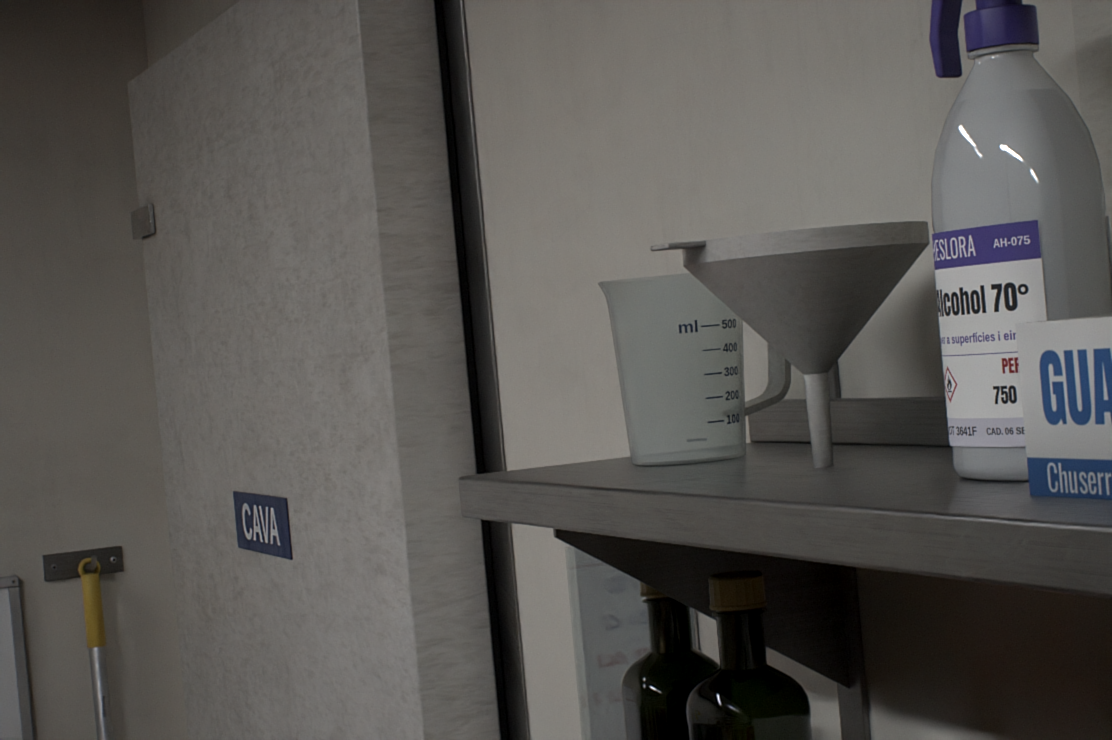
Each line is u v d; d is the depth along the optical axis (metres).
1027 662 1.215
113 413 3.160
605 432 1.739
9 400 3.099
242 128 2.354
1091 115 1.115
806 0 1.378
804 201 1.404
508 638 1.979
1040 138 0.950
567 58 1.743
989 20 0.974
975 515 0.835
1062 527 0.780
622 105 1.652
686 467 1.270
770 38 1.427
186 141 2.605
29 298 3.114
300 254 2.185
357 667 2.127
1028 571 0.802
